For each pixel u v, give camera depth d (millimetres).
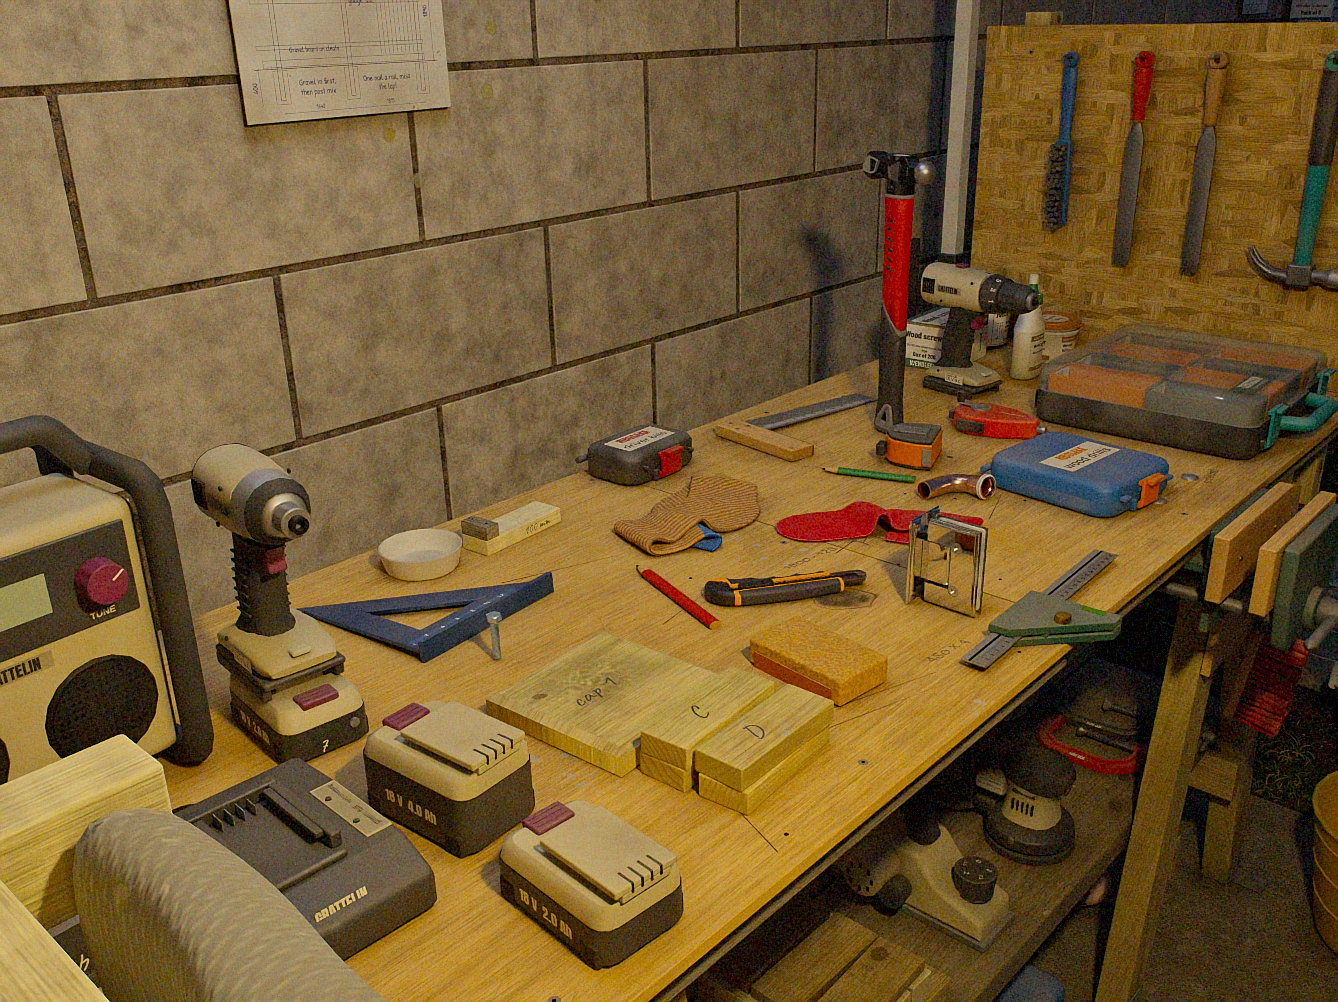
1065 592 1197
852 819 887
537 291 1819
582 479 1547
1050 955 1936
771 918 1438
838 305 2419
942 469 1553
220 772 958
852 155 2333
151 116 1337
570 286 1865
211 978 316
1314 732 2513
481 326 1755
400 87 1543
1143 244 1947
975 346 2014
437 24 1561
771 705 959
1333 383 1817
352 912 757
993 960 1493
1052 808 1655
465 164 1665
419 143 1602
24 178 1257
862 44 2276
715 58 1983
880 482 1515
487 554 1331
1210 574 1361
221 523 953
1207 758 1959
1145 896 1724
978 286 1767
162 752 986
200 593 1521
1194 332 1850
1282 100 1752
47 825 374
